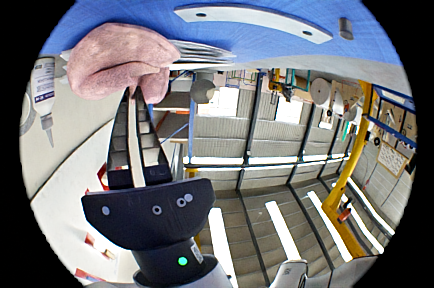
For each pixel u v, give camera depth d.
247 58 0.244
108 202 0.062
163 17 0.066
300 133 12.047
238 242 8.283
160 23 0.078
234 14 0.059
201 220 0.087
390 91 0.333
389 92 0.382
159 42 0.098
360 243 4.666
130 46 0.085
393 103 0.437
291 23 0.051
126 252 0.493
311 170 14.765
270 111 10.616
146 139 0.119
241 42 0.137
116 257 0.353
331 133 12.954
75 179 0.265
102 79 0.083
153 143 0.129
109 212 0.059
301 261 0.214
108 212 0.058
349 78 1.893
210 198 0.100
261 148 11.915
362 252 0.752
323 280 0.109
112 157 0.092
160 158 0.119
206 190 0.102
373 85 0.519
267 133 11.396
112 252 0.343
